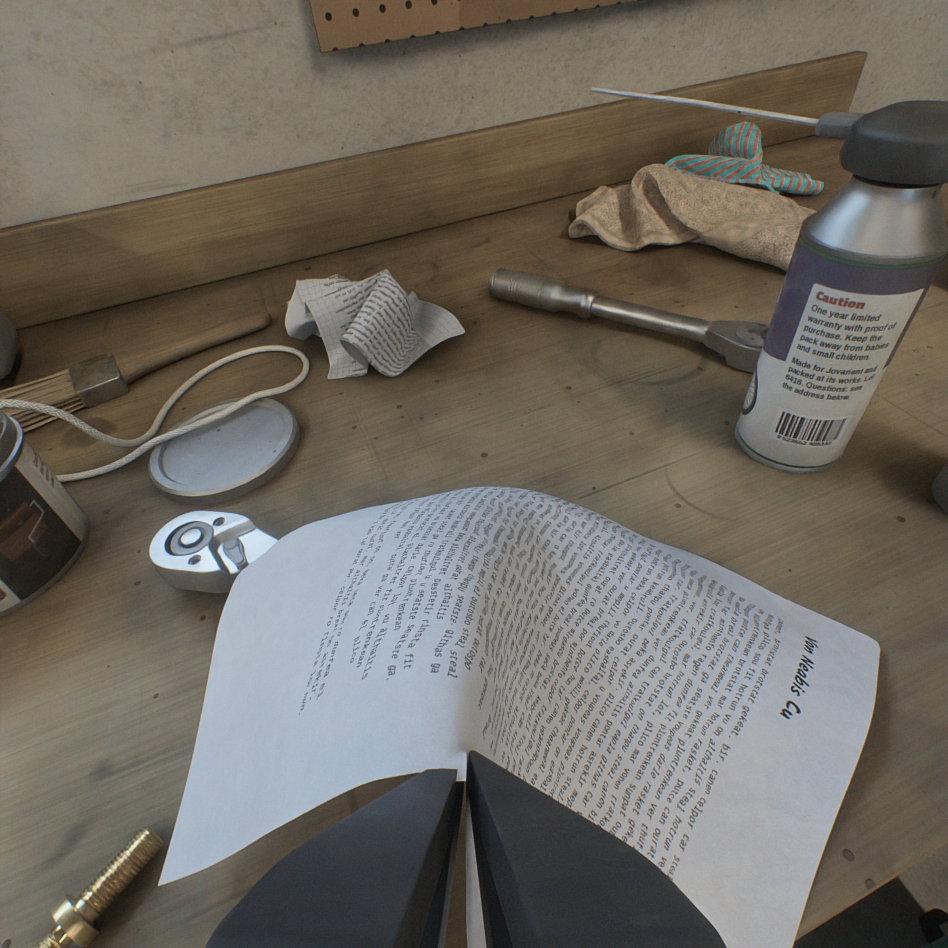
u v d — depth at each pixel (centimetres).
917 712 21.6
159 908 19.2
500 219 64.1
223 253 57.0
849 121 22.9
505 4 52.9
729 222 50.3
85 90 47.1
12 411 40.6
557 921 5.9
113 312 55.4
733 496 30.4
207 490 33.3
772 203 53.9
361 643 16.1
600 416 36.5
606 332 44.0
